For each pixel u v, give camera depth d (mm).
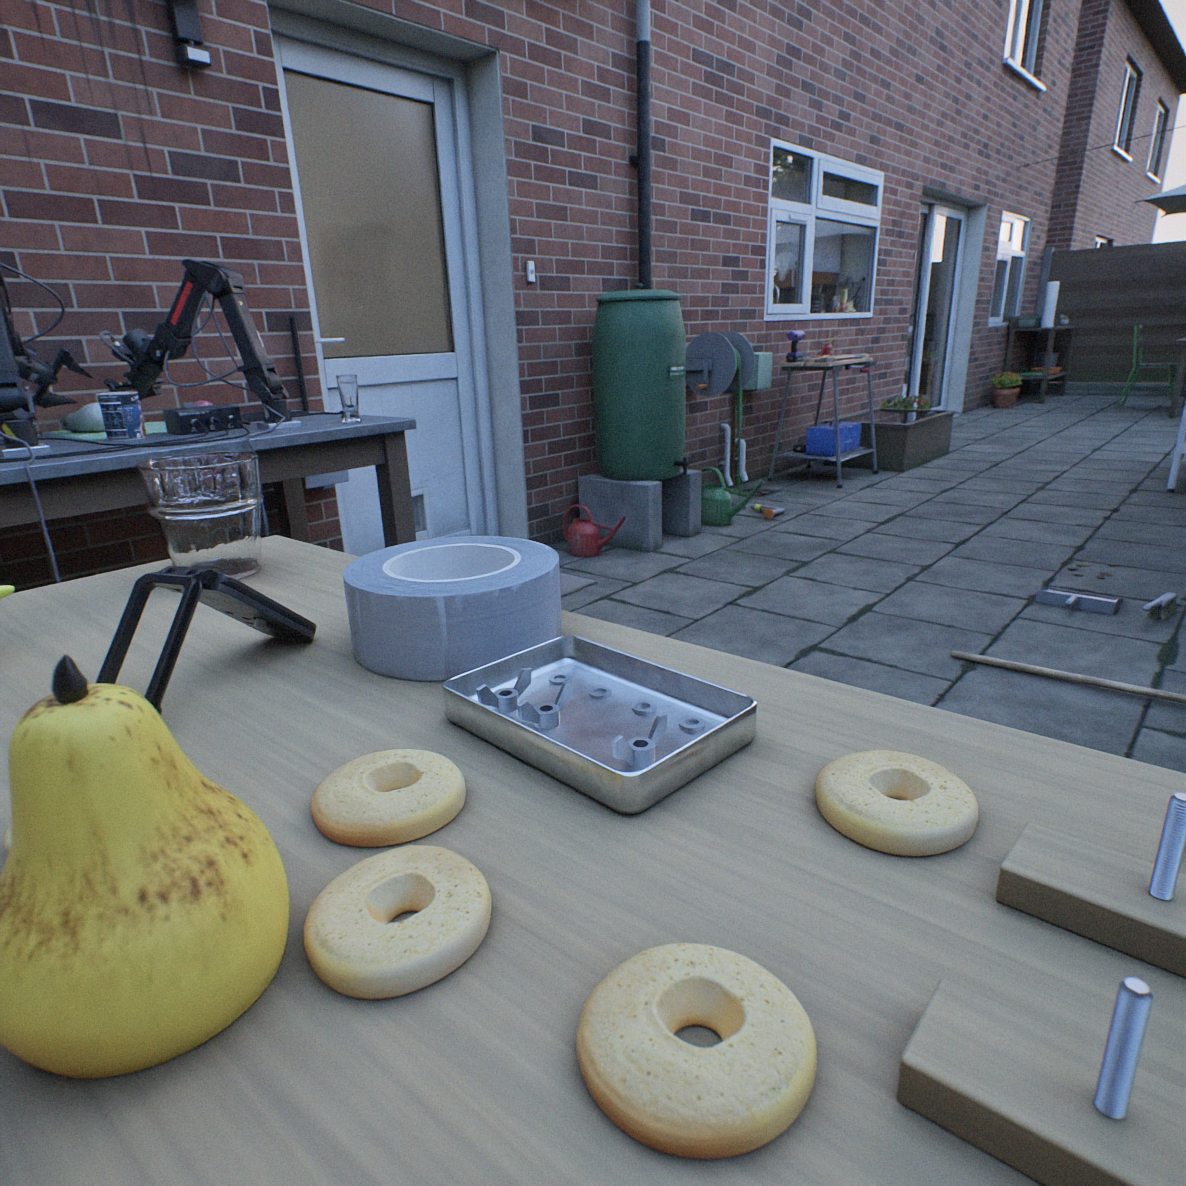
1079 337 10081
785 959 237
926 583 3214
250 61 2490
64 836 197
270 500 2800
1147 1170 163
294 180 2889
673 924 252
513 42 3239
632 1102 185
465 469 3762
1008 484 5020
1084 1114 175
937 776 306
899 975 230
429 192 3350
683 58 4066
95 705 202
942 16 6393
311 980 236
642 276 4040
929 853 279
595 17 3555
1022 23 8608
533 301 3582
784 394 5201
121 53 2231
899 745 354
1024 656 2485
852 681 2354
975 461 5861
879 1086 197
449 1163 183
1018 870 251
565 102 3511
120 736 202
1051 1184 172
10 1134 194
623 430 3703
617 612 3000
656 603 3081
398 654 435
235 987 215
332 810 302
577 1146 185
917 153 6528
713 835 296
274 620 465
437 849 274
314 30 2819
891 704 392
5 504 1600
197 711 411
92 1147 190
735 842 291
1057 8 8615
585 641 434
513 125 3315
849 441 5314
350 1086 202
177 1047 209
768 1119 181
